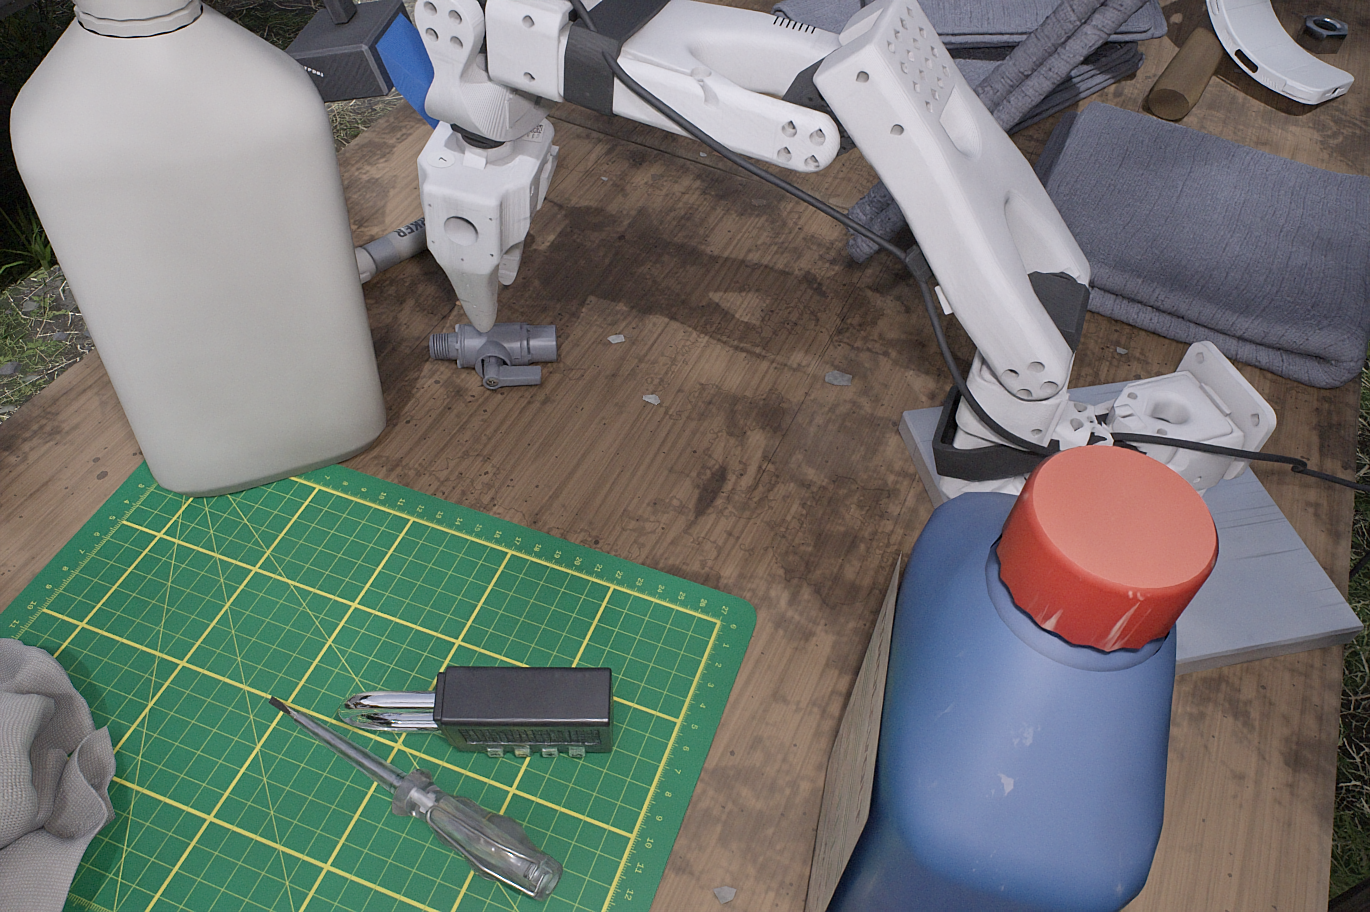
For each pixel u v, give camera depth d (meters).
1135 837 0.217
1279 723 0.438
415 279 0.595
